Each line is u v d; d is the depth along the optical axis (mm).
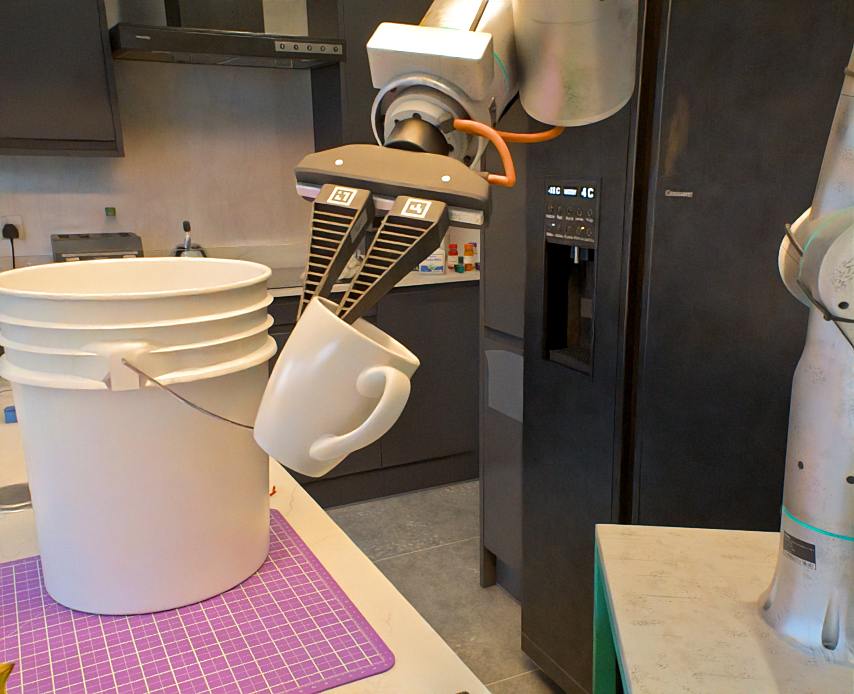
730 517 1669
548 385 2163
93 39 3041
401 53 690
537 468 2257
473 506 3573
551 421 2171
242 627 975
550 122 772
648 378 1824
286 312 3264
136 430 947
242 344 999
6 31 2935
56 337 921
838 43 1368
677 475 1783
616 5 698
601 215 1901
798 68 1431
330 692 865
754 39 1501
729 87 1555
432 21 748
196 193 3619
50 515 1000
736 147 1553
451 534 3321
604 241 1901
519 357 2540
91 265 1151
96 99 3078
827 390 842
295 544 1168
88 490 966
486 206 651
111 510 970
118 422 942
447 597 2870
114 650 943
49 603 1043
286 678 884
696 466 1731
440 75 693
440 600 2852
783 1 1447
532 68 745
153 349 923
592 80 736
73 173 3412
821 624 884
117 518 972
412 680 880
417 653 925
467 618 2746
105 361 910
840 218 853
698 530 1150
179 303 928
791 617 906
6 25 2932
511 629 2685
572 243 2014
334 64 3465
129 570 990
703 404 1692
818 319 837
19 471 1465
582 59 721
